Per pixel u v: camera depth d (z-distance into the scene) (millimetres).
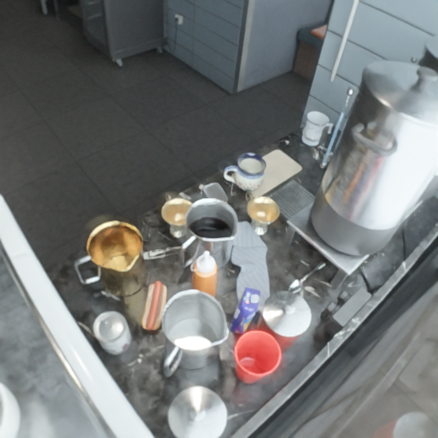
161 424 733
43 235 2101
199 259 826
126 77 3277
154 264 991
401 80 668
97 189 2369
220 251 929
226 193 1181
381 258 1061
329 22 1358
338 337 779
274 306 807
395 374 356
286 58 3399
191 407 655
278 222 1120
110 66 3391
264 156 1311
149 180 2457
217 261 961
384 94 646
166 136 2767
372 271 1029
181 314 856
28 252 477
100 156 2572
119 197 2339
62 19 4071
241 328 848
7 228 484
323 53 1450
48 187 2346
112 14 2914
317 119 1360
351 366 860
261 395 790
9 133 2670
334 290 980
